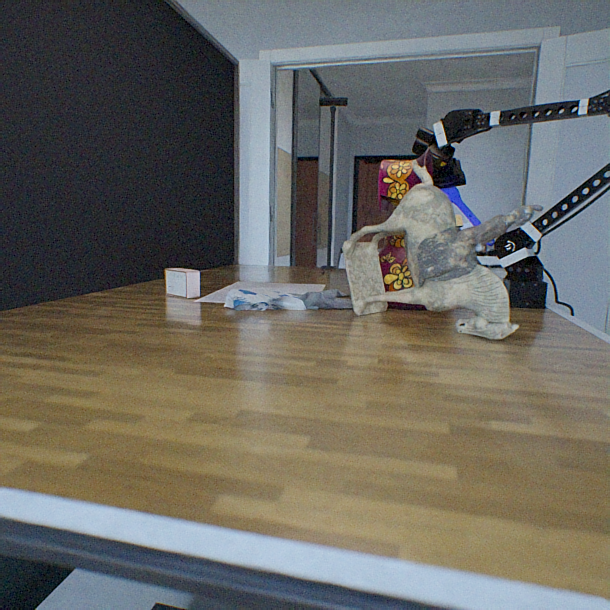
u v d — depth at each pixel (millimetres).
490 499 320
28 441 391
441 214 823
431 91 4664
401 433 422
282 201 3648
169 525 292
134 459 365
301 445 395
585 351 724
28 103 986
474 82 4515
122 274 1349
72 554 329
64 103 1086
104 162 1239
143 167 1420
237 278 1625
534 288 1107
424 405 490
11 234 963
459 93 4609
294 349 705
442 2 2386
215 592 304
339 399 504
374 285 1025
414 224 845
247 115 2648
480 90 4555
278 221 3580
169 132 1556
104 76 1218
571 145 2238
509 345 753
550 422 451
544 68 2235
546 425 444
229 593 301
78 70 1124
